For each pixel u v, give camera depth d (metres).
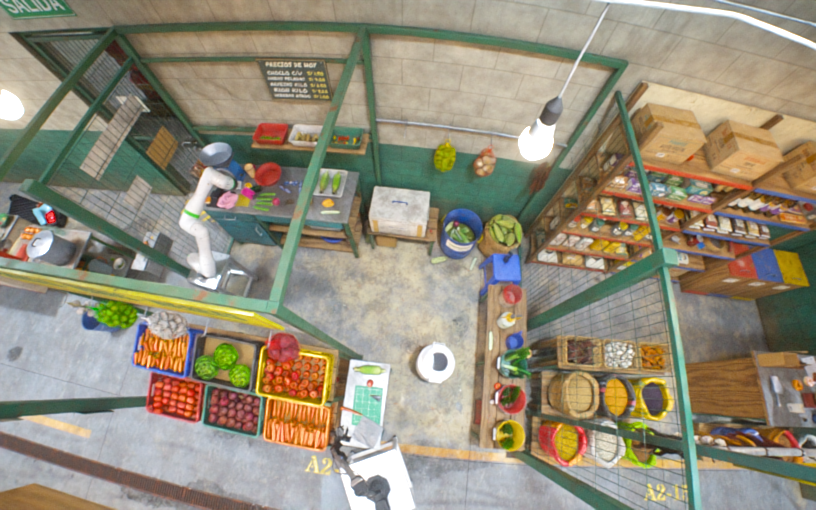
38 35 1.819
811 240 2.733
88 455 2.559
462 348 3.086
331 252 3.441
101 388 2.803
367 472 2.149
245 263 3.372
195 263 2.370
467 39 1.537
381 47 1.697
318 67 1.799
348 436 1.912
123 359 2.925
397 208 2.847
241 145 2.674
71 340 2.972
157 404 2.174
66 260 2.392
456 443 2.752
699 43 1.352
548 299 3.289
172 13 1.542
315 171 1.152
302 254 3.425
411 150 2.548
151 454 2.603
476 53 1.660
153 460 2.584
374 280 3.332
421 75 1.853
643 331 3.166
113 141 1.779
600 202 2.376
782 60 1.320
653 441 1.227
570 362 2.334
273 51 1.766
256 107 2.226
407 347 3.080
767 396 2.105
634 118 1.760
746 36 1.266
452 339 3.118
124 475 2.525
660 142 1.606
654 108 1.626
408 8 1.465
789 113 1.572
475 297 3.285
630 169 2.022
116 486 2.476
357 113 2.219
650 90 1.633
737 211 2.017
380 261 3.413
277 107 2.216
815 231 2.582
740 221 2.260
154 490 2.488
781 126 1.637
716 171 1.730
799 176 1.668
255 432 2.185
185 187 3.570
